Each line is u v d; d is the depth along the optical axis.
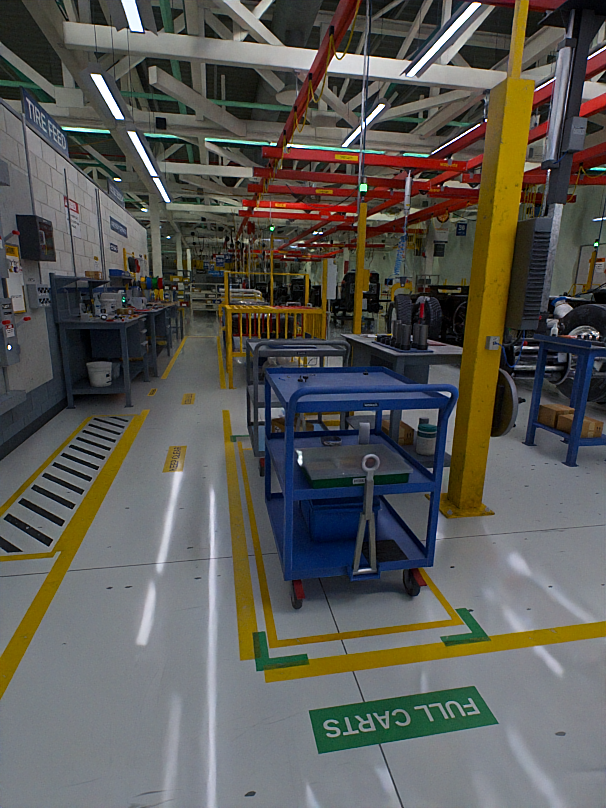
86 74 4.304
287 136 7.786
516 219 2.343
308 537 2.070
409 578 1.951
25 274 3.856
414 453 3.093
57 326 4.666
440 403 1.708
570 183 9.603
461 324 8.999
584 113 6.611
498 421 2.591
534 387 3.838
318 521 2.000
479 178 9.616
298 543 2.020
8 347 3.220
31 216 3.714
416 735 1.345
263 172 9.448
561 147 3.882
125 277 7.303
